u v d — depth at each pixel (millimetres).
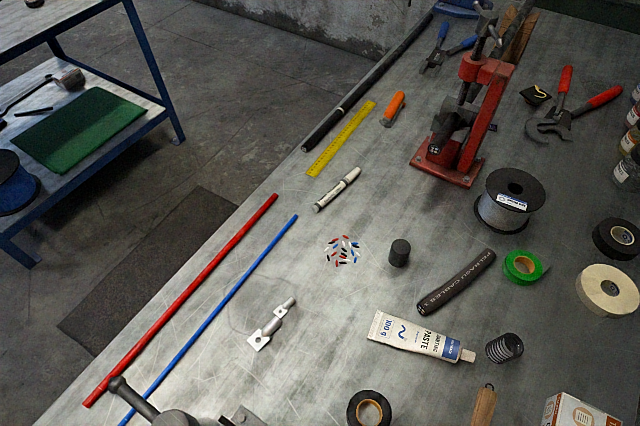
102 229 1847
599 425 498
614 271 666
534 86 977
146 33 2922
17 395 1405
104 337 1532
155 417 265
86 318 1580
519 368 591
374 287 675
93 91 2077
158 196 1965
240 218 767
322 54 2716
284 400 569
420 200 789
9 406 1383
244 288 677
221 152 2147
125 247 1786
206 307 656
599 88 1007
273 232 746
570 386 574
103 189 1997
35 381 1435
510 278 677
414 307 653
